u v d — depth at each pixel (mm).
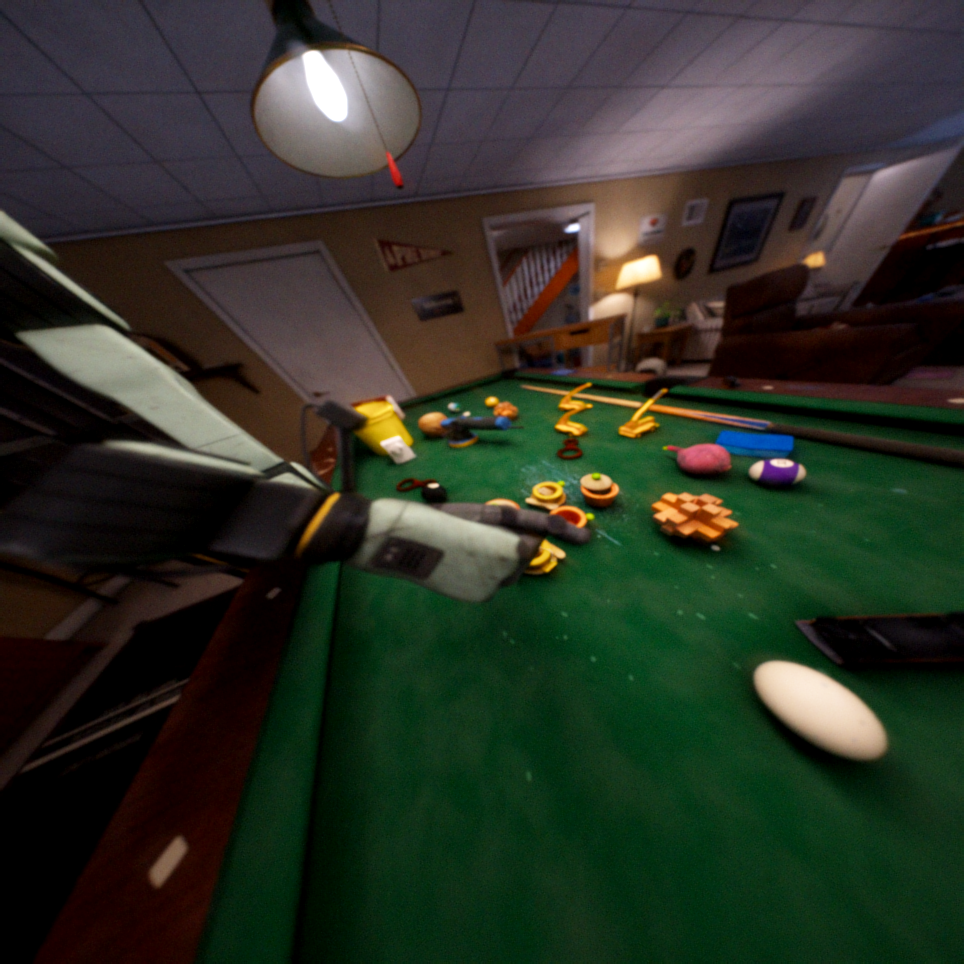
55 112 763
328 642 276
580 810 167
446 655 267
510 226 1990
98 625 1301
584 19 862
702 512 287
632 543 337
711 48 1092
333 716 241
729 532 321
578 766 183
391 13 726
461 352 2401
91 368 289
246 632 305
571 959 130
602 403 823
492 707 222
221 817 176
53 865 605
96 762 771
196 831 173
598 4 831
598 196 2057
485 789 183
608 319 1702
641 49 1019
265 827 168
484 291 2155
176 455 114
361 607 341
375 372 2210
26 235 265
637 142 1643
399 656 276
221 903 146
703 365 2920
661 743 184
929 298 1894
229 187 1200
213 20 655
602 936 133
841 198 3717
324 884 164
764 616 237
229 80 789
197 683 263
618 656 235
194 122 883
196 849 166
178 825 177
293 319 1781
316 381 2073
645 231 2384
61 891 568
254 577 390
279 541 127
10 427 314
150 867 163
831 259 3641
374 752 213
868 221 3210
